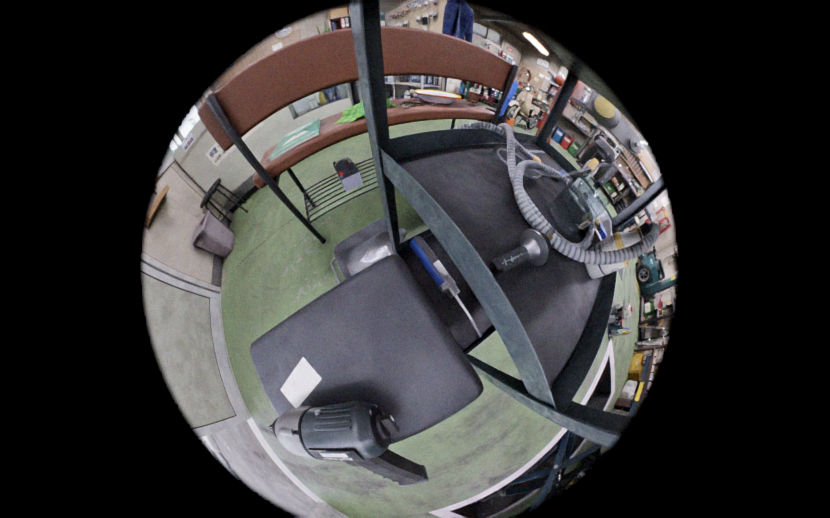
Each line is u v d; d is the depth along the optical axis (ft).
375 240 2.147
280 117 1.685
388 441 0.299
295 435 0.206
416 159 0.632
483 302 0.403
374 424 0.309
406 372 0.494
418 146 0.629
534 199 0.573
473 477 0.766
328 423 0.268
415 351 0.523
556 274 0.436
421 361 0.509
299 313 0.566
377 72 0.226
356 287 0.604
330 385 0.460
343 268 1.852
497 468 0.785
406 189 0.501
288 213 2.419
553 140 5.920
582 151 4.624
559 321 0.373
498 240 0.479
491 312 0.382
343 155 3.060
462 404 0.441
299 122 2.181
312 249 2.122
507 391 0.445
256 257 2.088
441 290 1.376
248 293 1.835
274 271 1.992
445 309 1.414
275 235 2.244
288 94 0.383
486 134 0.691
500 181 0.598
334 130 0.962
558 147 5.297
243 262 2.053
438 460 1.030
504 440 1.066
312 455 0.175
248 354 1.448
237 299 1.776
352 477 0.785
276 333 0.518
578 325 0.358
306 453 0.175
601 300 0.355
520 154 0.757
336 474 0.767
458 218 0.505
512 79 0.651
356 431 0.257
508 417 1.241
